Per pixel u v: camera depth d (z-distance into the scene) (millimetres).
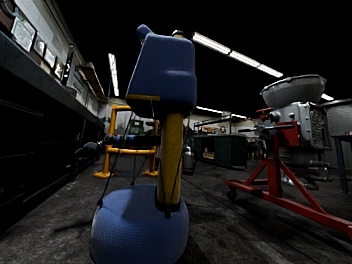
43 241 579
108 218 534
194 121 9260
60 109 1416
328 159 5722
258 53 4403
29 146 746
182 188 1429
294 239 721
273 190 917
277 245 665
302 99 1037
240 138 3157
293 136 959
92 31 3988
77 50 3427
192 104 652
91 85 4675
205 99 8951
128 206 617
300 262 571
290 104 1086
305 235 764
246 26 3438
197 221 823
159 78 651
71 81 3315
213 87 7129
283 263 559
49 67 2317
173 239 524
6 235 597
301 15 3061
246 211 1007
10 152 589
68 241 589
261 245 655
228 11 3129
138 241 471
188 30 3019
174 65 681
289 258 588
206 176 2100
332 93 5887
